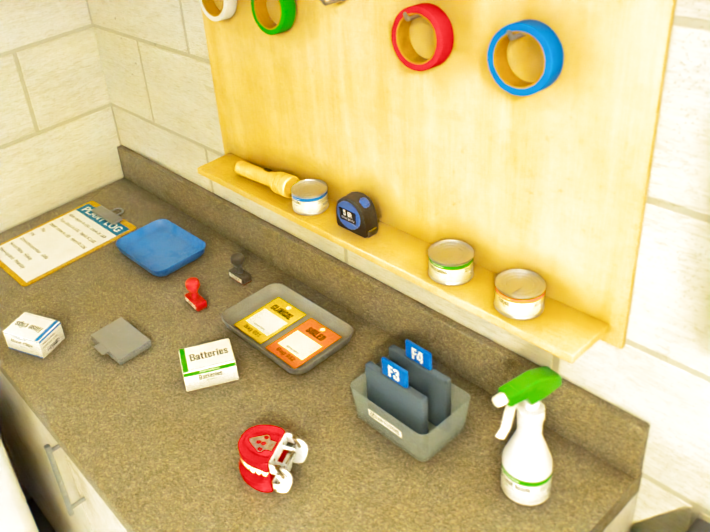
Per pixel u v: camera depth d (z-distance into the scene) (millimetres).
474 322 1261
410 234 1278
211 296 1613
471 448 1176
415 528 1070
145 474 1220
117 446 1280
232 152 1638
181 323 1547
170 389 1383
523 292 1050
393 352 1228
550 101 958
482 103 1046
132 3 1757
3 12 1821
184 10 1589
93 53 2002
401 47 1066
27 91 1924
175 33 1657
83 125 2052
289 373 1377
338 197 1398
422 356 1177
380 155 1258
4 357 1529
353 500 1124
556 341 1009
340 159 1348
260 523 1111
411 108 1158
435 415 1206
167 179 1937
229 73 1522
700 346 946
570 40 903
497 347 1220
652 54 832
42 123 1975
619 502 1074
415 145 1183
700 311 926
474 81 1041
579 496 1078
